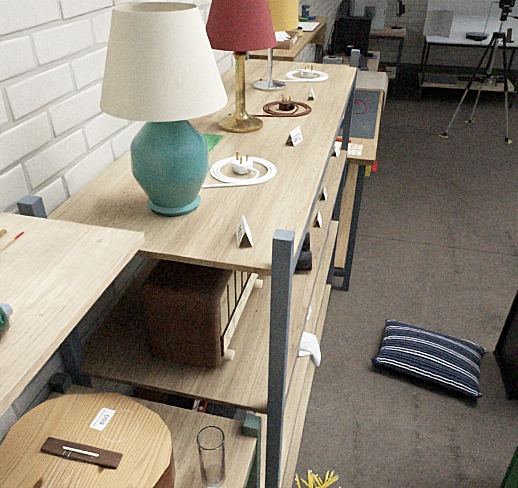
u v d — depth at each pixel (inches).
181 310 43.17
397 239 139.05
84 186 45.95
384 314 111.87
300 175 48.24
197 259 36.05
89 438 37.38
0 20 33.91
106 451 36.11
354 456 81.63
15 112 36.61
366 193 163.27
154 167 37.60
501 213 152.15
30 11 36.64
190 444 41.05
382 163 184.36
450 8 252.67
